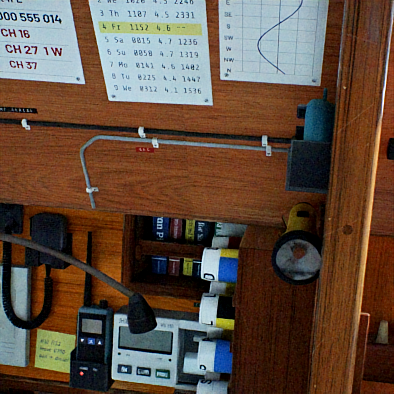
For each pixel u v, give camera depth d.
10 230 1.248
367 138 0.599
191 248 1.256
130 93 0.822
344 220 0.621
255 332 0.892
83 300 1.283
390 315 1.021
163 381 1.219
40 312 1.270
